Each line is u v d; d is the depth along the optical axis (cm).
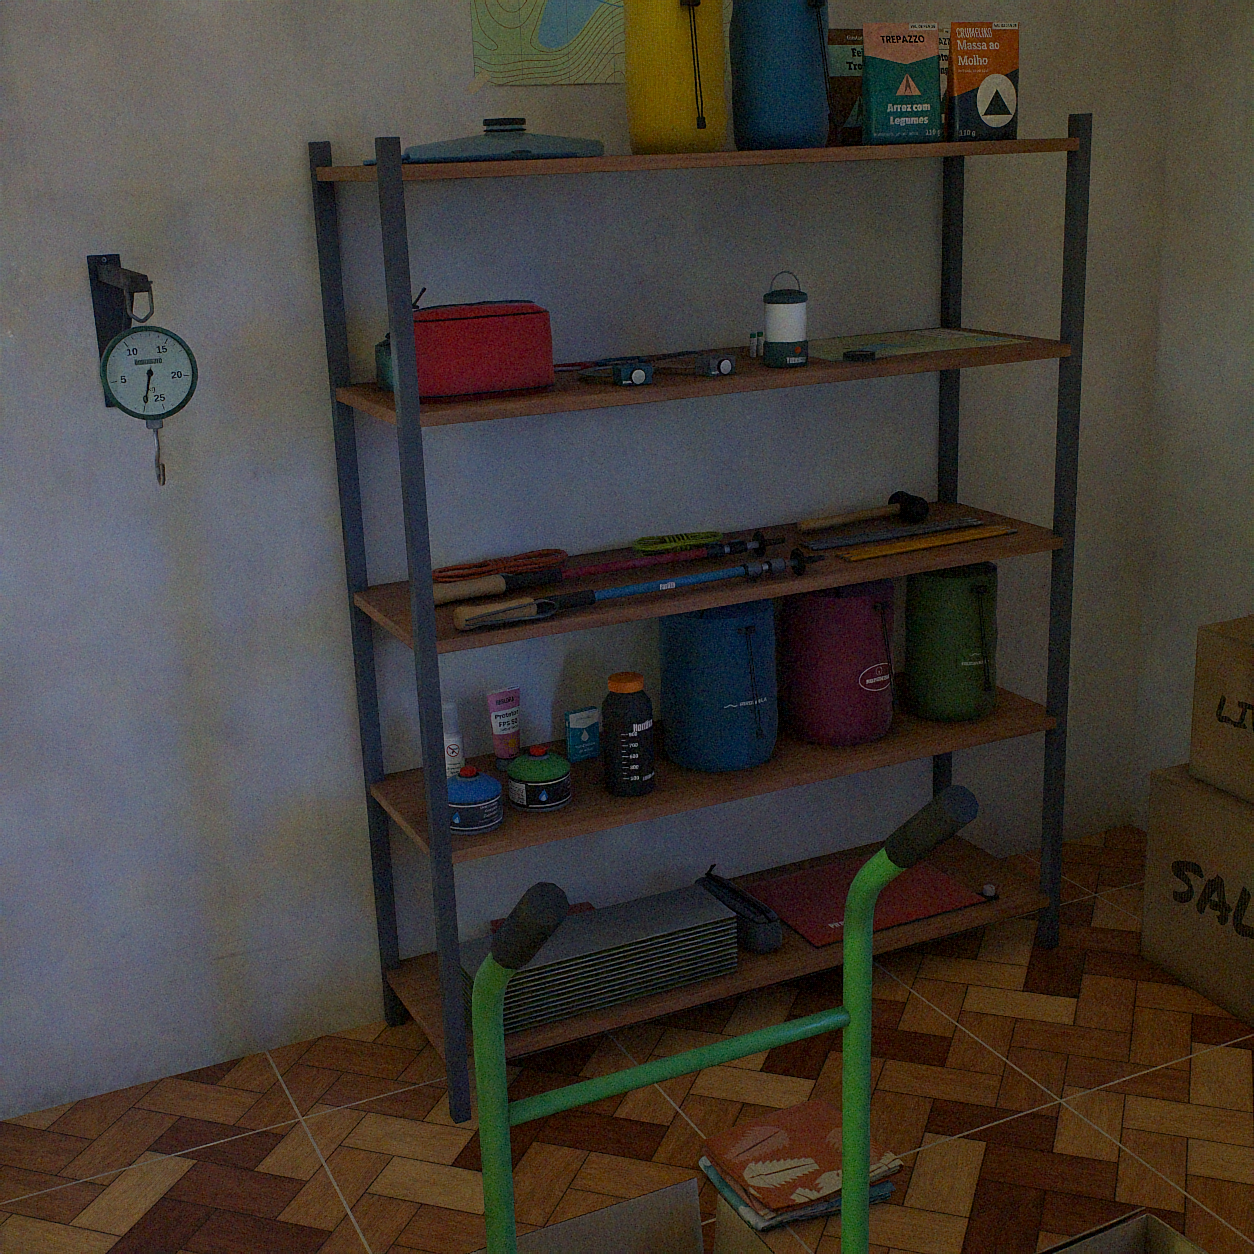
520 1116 129.2
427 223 280.6
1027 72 326.3
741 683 291.3
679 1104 282.9
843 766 297.4
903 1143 269.6
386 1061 299.8
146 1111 286.9
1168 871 315.4
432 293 284.0
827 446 326.9
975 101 286.9
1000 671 360.6
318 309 276.0
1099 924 341.2
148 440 269.0
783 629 308.7
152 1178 267.9
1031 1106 278.5
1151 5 335.5
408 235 279.7
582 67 285.7
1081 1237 201.1
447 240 282.9
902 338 314.3
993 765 366.3
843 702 303.4
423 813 282.7
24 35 246.9
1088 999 312.0
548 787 280.3
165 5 254.4
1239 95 326.5
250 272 269.7
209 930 294.2
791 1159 256.5
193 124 260.3
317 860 300.1
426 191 279.2
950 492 338.6
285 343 275.0
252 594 282.8
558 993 287.9
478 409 250.3
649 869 332.6
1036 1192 255.9
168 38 255.7
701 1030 306.2
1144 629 374.8
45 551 266.1
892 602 305.3
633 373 264.8
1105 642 372.1
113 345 232.6
